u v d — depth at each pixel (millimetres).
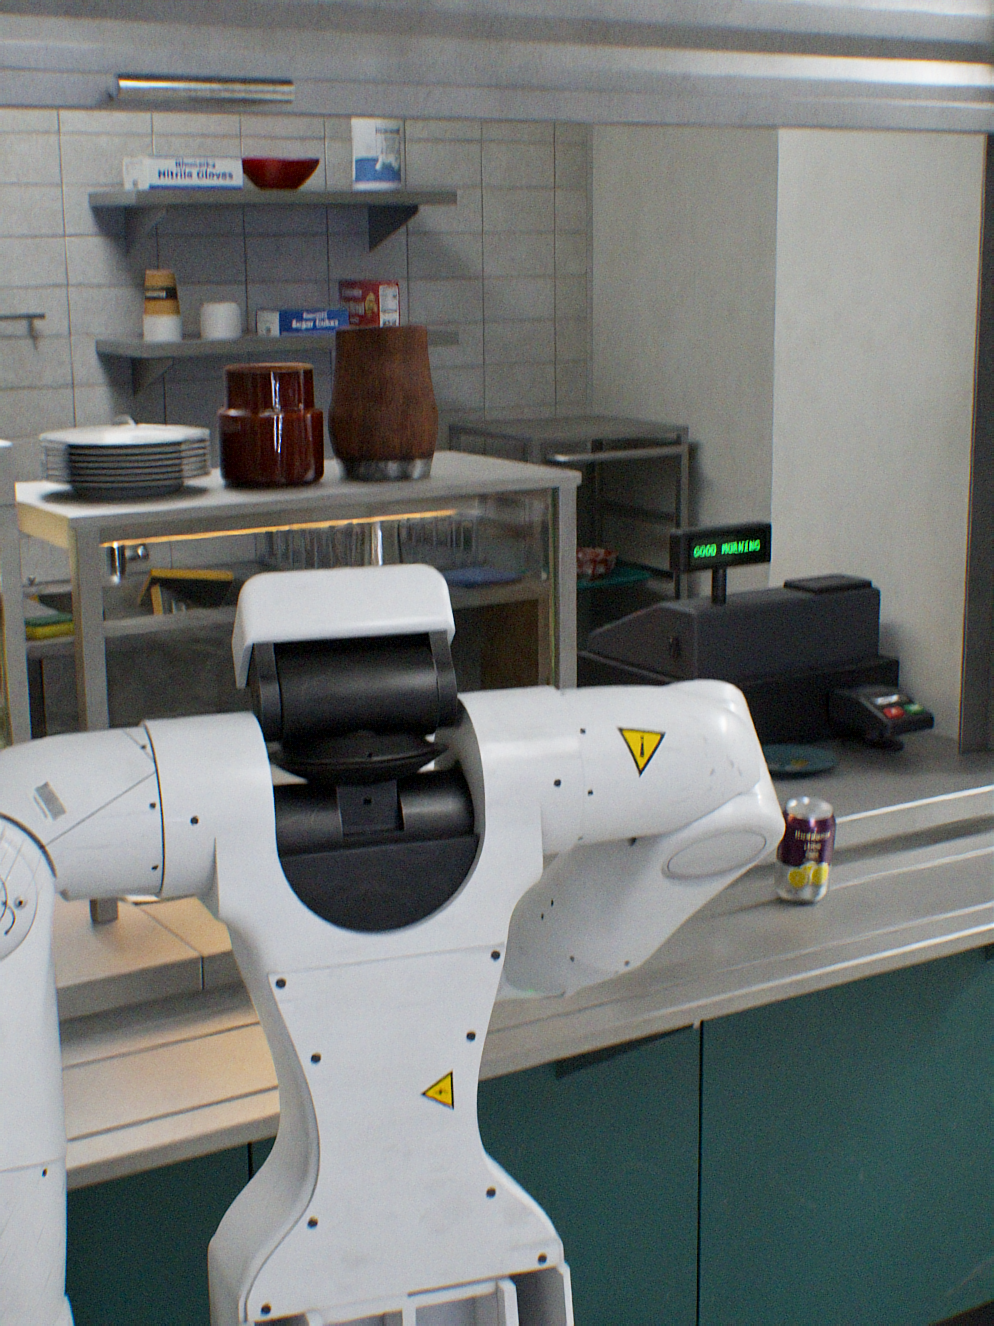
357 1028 1120
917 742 2829
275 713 1122
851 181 2893
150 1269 2066
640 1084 2382
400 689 1134
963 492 2774
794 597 2810
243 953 1141
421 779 1159
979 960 2666
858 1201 2623
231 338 4061
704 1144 2456
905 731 2727
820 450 3023
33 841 1056
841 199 2916
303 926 1105
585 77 2164
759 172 4193
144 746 1092
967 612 2720
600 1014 1993
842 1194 2605
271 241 4299
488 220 4578
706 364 4427
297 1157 1151
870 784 2615
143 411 4212
